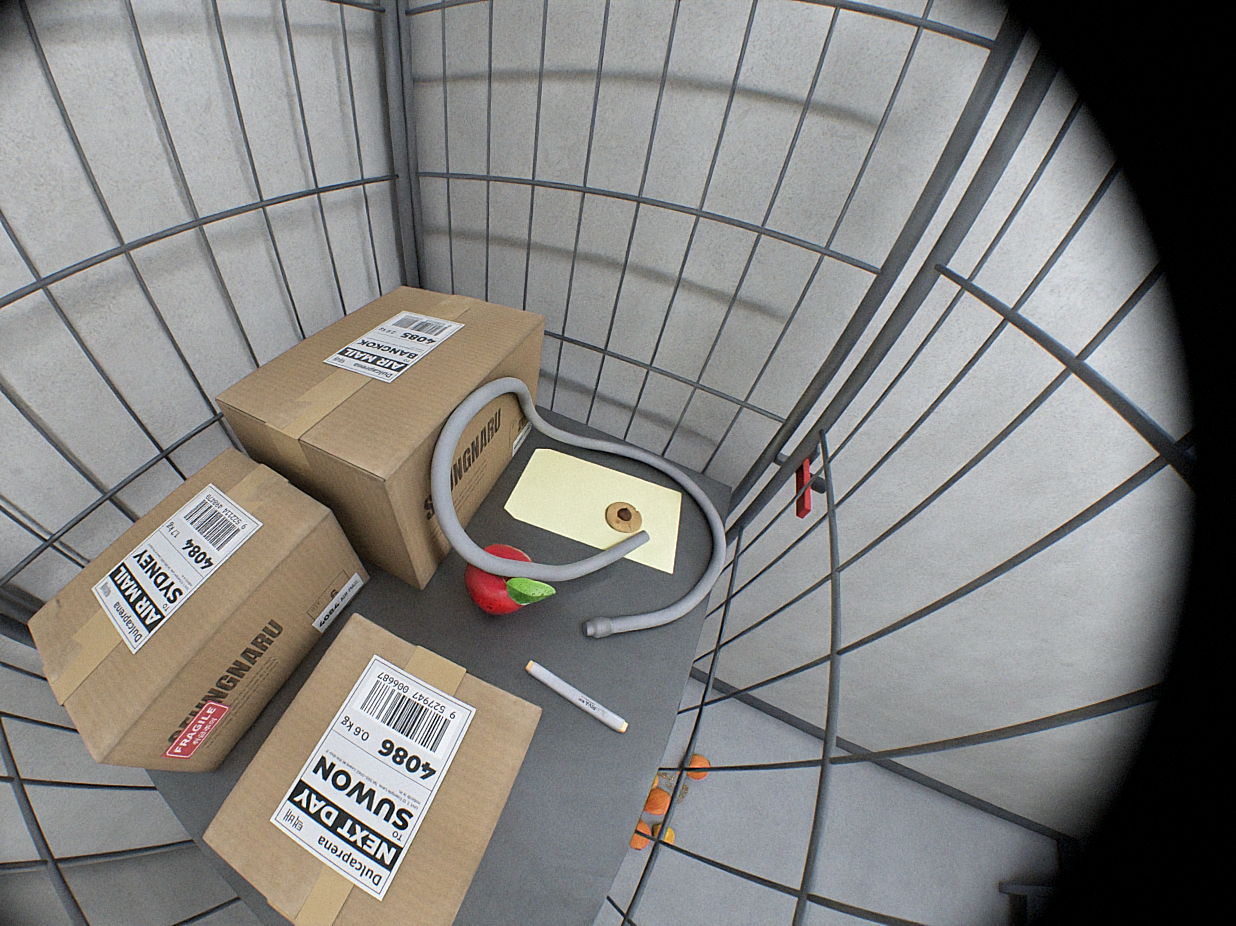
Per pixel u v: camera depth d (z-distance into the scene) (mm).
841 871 727
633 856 831
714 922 692
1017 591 394
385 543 367
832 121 259
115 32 168
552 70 360
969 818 736
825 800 155
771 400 500
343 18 288
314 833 200
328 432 303
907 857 709
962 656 523
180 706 225
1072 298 203
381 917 171
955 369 323
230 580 268
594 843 263
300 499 327
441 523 312
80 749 378
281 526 306
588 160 377
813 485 432
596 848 260
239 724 293
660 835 293
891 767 887
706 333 495
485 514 507
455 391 347
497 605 361
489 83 360
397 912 174
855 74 220
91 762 398
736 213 375
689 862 808
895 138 235
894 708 725
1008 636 438
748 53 258
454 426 317
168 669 215
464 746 250
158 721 208
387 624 398
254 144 327
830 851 772
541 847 261
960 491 391
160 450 365
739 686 1067
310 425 308
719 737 1049
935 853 694
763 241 378
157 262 307
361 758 238
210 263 357
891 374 377
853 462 475
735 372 507
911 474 428
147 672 211
